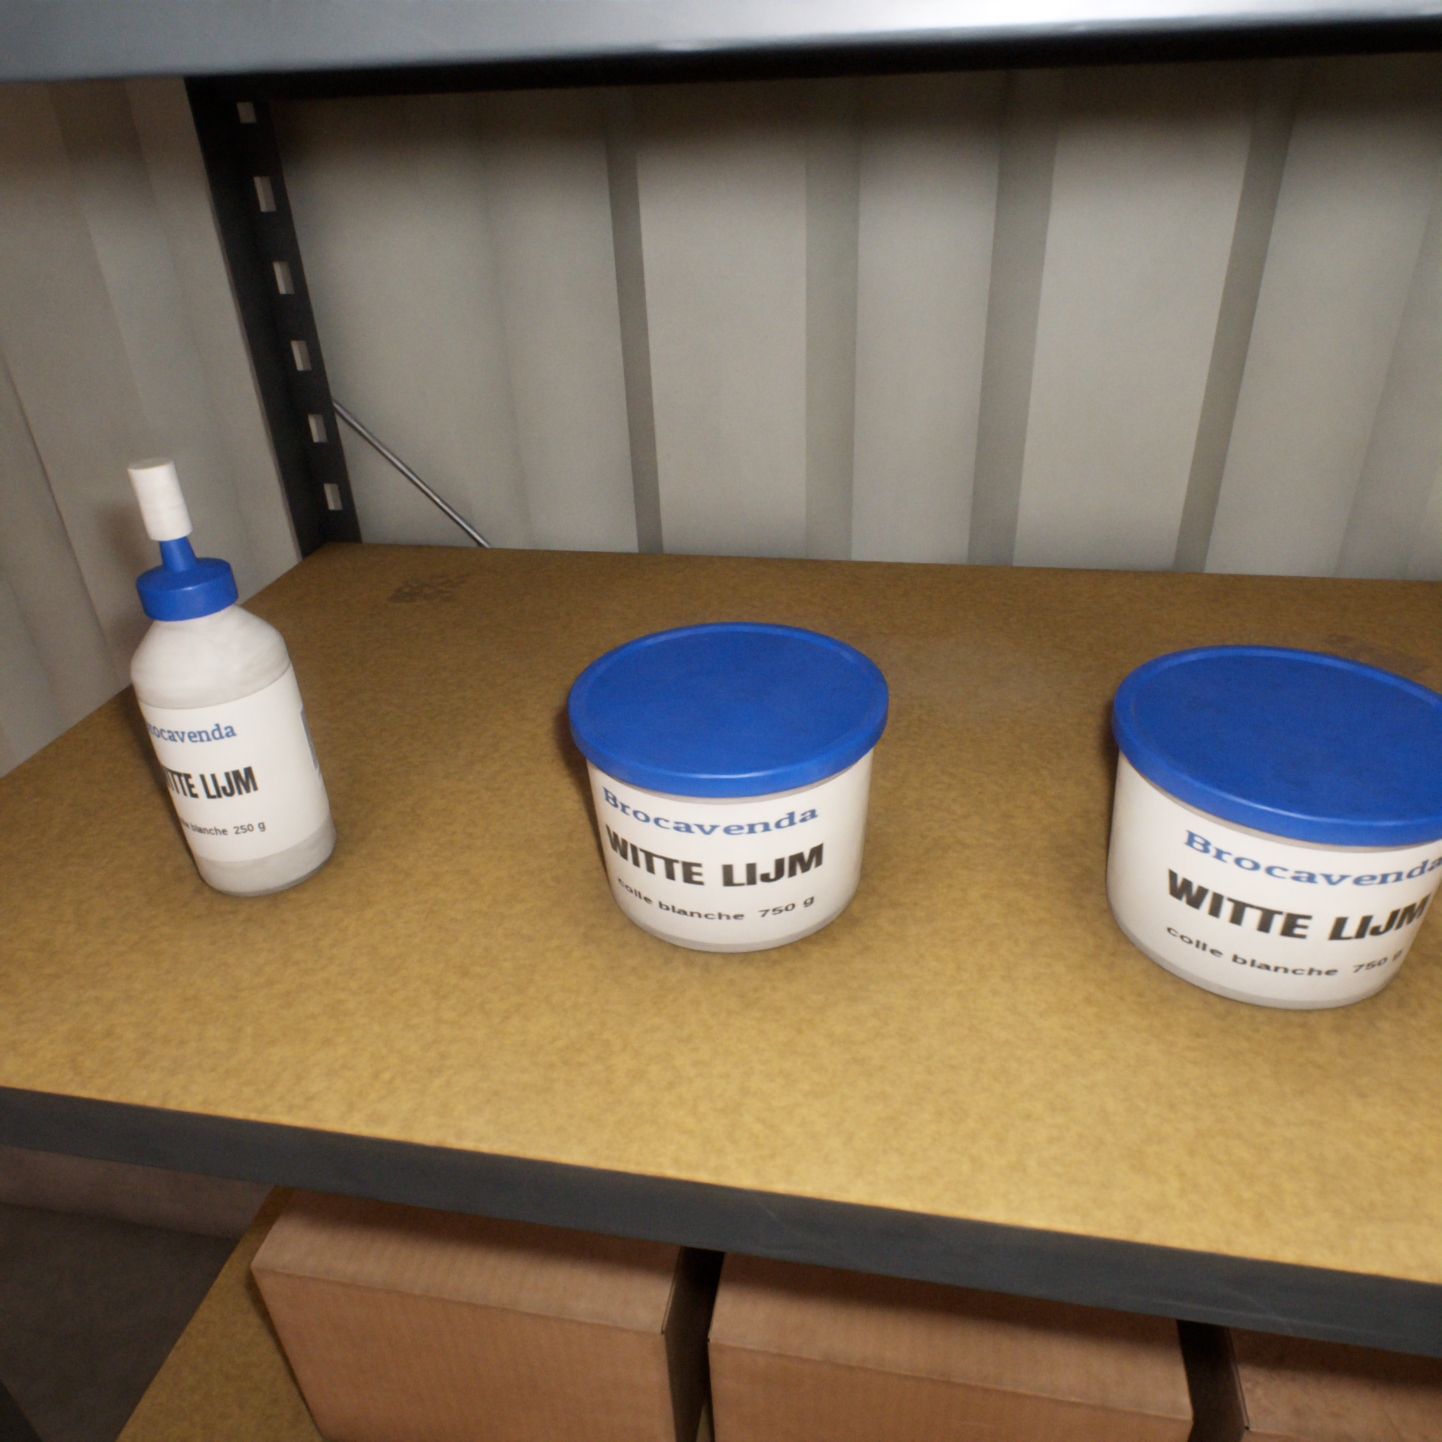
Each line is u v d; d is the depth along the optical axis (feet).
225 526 2.866
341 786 1.683
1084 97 1.977
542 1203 1.117
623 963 1.317
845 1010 1.237
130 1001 1.289
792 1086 1.145
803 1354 1.649
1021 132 2.088
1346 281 2.154
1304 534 2.412
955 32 0.553
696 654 1.427
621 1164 1.069
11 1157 4.483
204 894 1.461
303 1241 1.841
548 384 2.553
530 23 0.584
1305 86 2.009
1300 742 1.188
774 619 2.163
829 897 1.333
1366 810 1.075
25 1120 1.214
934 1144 1.076
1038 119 2.044
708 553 2.563
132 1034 1.242
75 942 1.385
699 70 1.967
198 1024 1.253
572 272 2.414
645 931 1.366
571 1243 1.821
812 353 2.306
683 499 2.507
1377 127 2.020
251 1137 1.152
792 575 2.358
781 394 2.345
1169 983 1.256
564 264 2.409
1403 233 2.096
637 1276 1.766
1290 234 2.131
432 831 1.570
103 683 3.264
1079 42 1.845
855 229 2.259
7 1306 4.277
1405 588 2.189
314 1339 1.894
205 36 0.616
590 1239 1.826
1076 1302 1.041
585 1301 1.732
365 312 2.421
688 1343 1.902
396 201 2.288
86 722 1.891
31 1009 1.283
